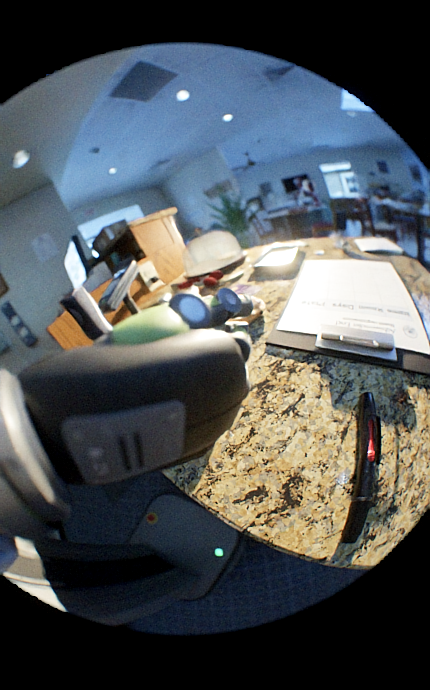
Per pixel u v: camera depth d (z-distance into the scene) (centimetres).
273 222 351.0
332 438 8.7
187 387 5.6
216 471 11.5
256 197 503.5
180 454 6.1
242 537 26.9
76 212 248.6
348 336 12.8
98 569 10.6
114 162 165.0
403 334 8.6
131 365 5.0
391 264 15.6
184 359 5.8
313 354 15.6
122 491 73.7
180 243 78.7
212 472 11.6
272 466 9.8
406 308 9.5
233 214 224.1
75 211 246.5
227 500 9.1
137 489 73.1
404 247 91.5
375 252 21.5
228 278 42.8
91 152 113.0
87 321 28.2
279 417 12.7
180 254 77.1
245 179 488.4
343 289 19.3
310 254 35.8
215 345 6.6
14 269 101.3
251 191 517.2
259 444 11.8
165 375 5.3
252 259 51.7
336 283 21.3
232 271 49.7
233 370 6.8
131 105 56.7
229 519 7.7
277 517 6.4
